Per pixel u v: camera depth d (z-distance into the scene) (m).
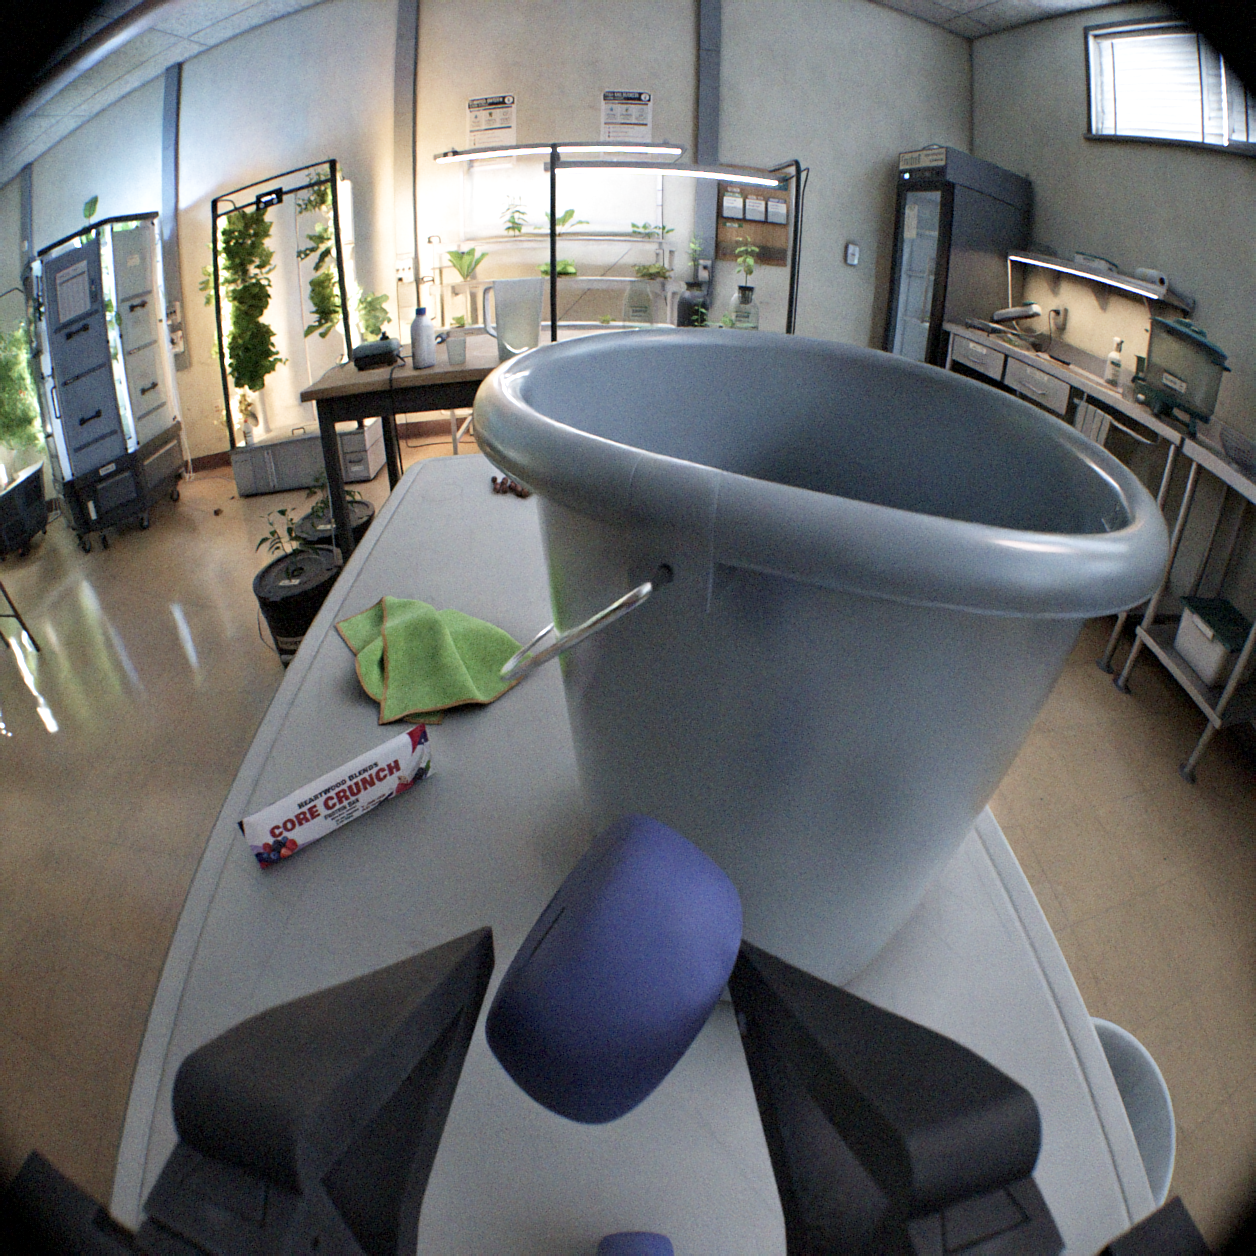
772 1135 0.085
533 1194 0.215
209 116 2.127
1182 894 1.042
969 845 0.376
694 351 0.321
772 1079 0.091
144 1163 0.170
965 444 0.292
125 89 1.681
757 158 2.814
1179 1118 0.606
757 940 0.240
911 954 0.316
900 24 2.195
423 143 2.605
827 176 2.868
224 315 2.946
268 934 0.309
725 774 0.187
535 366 0.237
